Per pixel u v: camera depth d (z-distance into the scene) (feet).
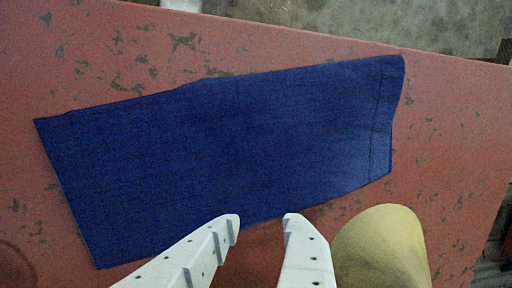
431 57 1.024
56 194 0.835
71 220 0.867
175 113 0.833
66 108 0.778
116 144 0.821
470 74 1.090
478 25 4.691
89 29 0.739
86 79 0.770
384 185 1.137
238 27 0.830
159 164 0.865
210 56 0.834
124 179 0.853
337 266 1.141
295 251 0.277
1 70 0.716
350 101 0.929
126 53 0.777
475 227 1.357
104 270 0.941
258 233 1.051
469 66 1.078
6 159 0.776
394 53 0.981
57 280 0.910
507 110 1.193
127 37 0.766
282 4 3.816
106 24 0.745
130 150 0.835
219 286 1.075
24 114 0.756
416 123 1.090
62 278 0.912
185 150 0.872
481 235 1.386
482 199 1.312
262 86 0.841
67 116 0.769
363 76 0.905
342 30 4.127
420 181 1.181
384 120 1.013
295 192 1.015
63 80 0.757
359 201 1.128
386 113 0.998
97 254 0.898
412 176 1.162
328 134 0.970
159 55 0.799
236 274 1.079
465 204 1.292
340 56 0.935
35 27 0.709
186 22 0.792
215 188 0.934
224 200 0.955
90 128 0.791
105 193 0.850
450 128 1.141
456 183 1.239
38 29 0.711
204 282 0.302
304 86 0.870
